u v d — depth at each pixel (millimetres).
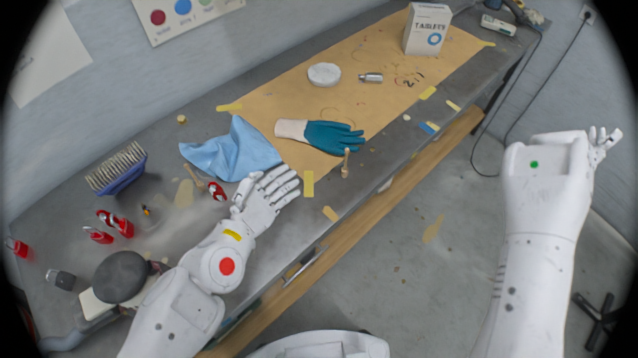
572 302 1390
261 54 977
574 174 279
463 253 1556
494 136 2011
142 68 718
